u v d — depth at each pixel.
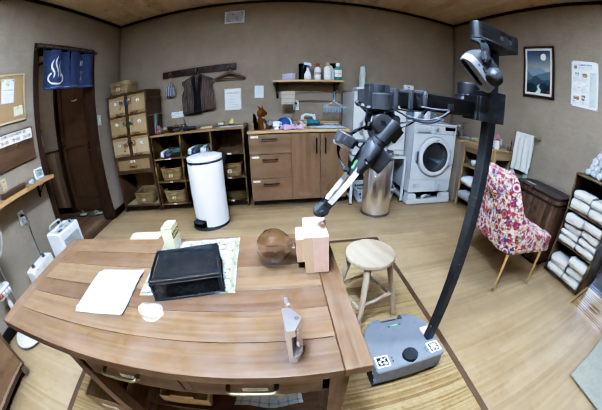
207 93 2.593
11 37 0.515
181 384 0.408
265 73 2.693
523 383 0.743
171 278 0.504
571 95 1.291
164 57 2.381
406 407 0.808
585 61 1.018
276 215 2.619
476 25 0.446
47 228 1.292
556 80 1.415
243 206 2.824
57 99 1.929
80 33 1.369
